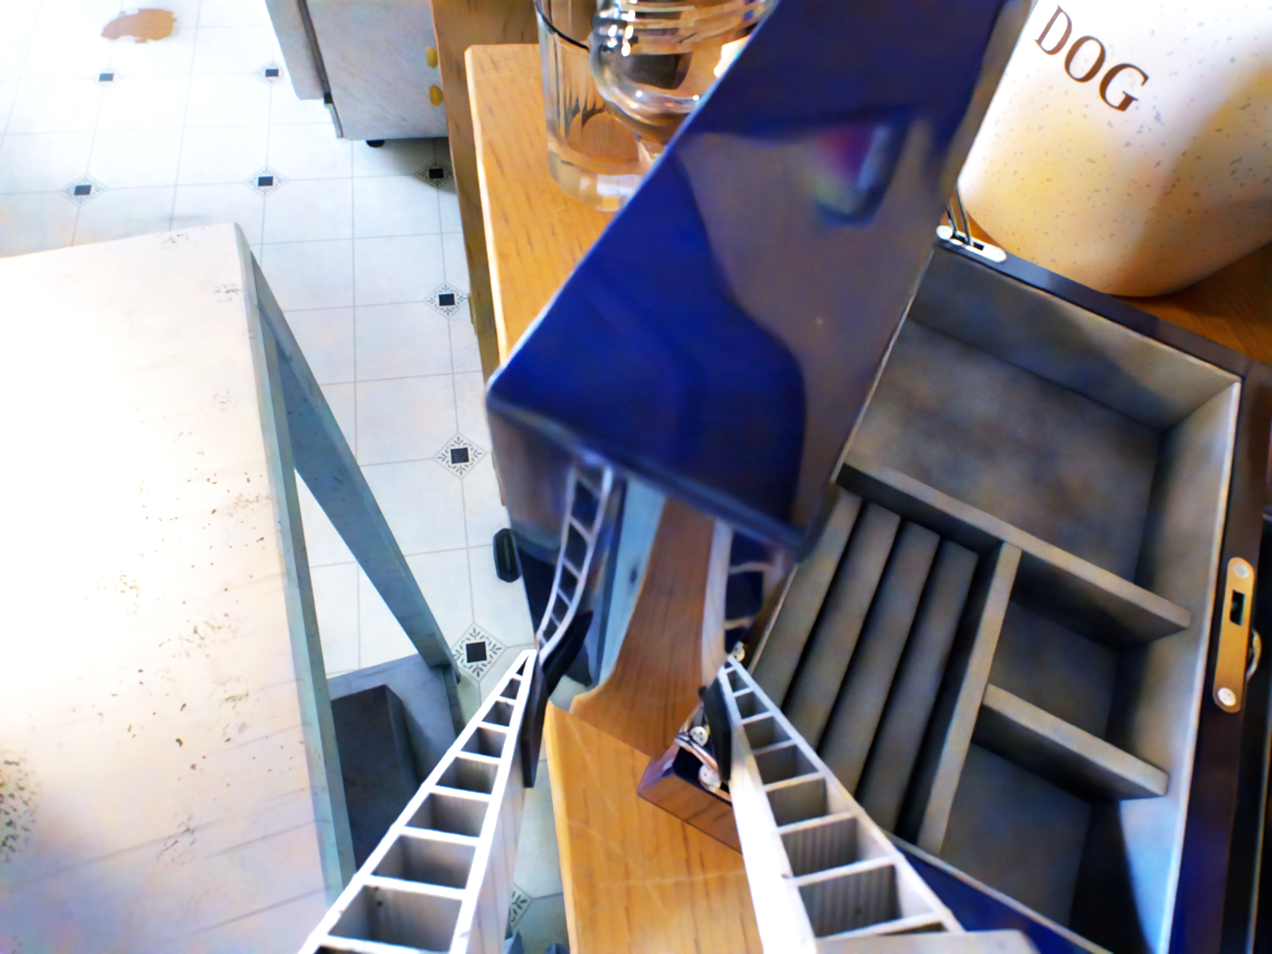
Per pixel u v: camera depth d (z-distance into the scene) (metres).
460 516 1.191
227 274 0.303
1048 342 0.253
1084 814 0.200
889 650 0.193
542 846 0.990
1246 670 0.187
